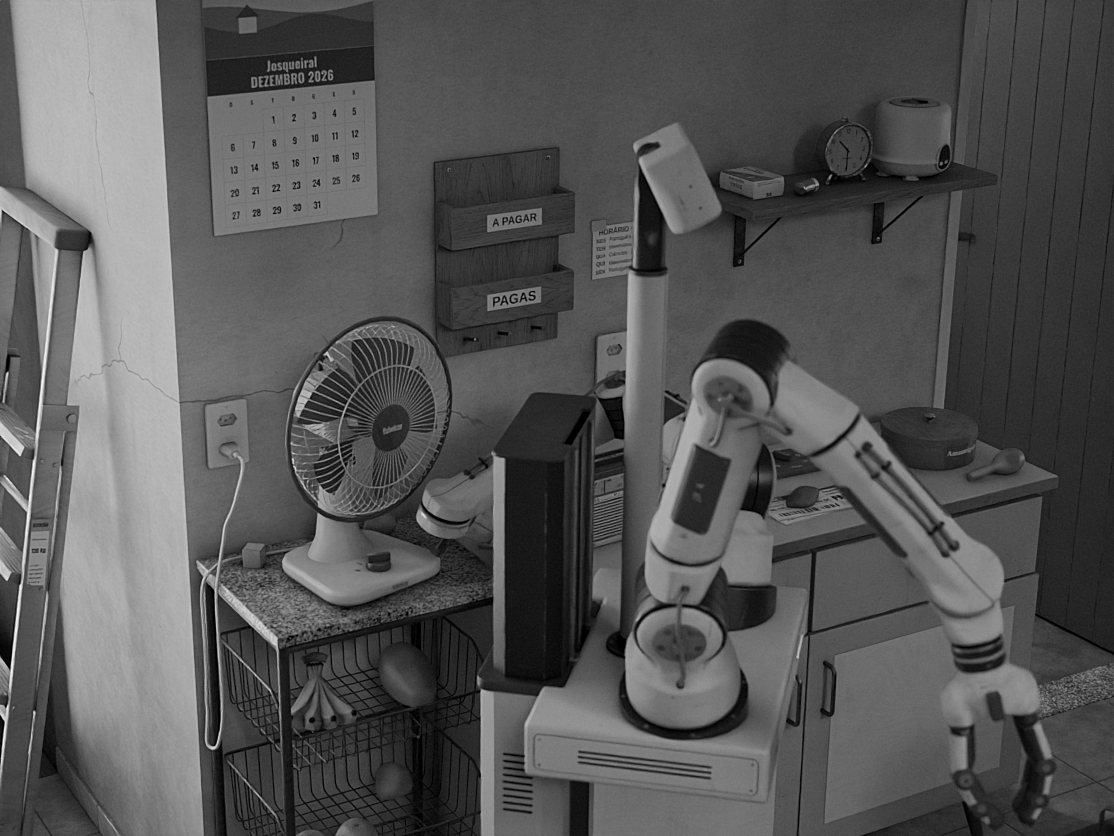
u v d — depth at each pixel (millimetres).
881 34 3907
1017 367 5190
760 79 3793
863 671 3832
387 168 3449
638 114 3677
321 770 3766
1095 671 5013
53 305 3648
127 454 3683
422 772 3848
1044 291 5064
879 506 2272
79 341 3823
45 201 3834
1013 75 5019
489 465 3258
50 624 3818
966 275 5288
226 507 3491
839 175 3804
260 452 3492
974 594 2294
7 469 4468
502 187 3564
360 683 3626
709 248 3854
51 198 3820
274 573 3429
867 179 3855
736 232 3868
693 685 2557
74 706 4316
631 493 2743
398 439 3277
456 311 3529
